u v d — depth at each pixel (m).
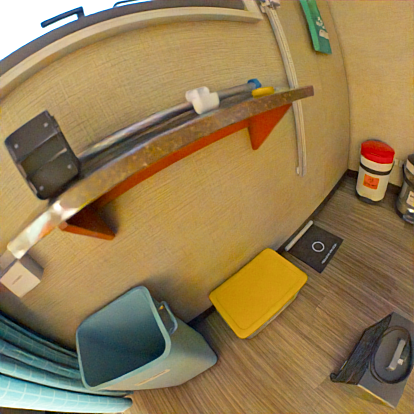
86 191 0.181
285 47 0.425
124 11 0.195
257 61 0.431
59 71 0.205
